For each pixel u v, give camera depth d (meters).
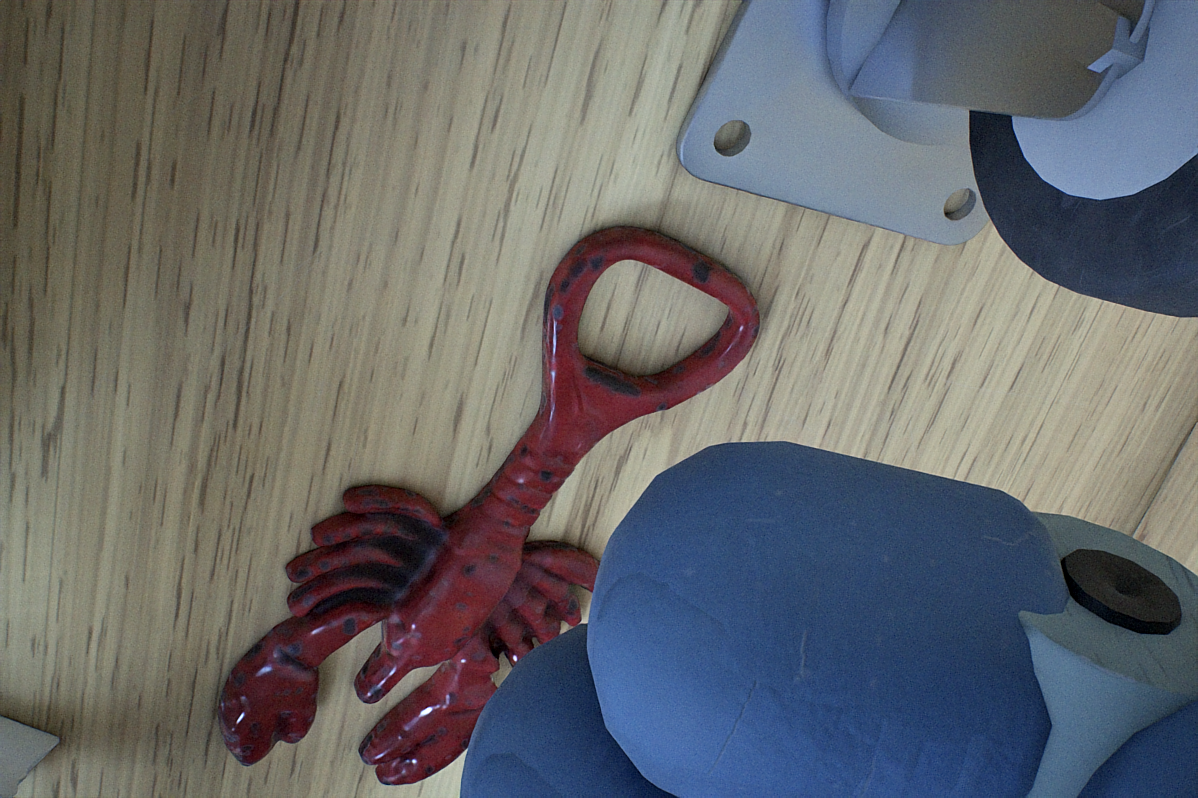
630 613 0.057
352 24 0.254
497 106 0.273
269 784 0.358
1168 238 0.221
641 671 0.056
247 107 0.256
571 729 0.065
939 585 0.056
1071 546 0.063
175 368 0.281
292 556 0.318
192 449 0.293
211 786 0.351
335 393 0.297
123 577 0.306
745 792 0.057
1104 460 0.398
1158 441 0.402
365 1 0.252
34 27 0.236
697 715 0.055
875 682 0.055
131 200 0.258
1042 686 0.056
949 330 0.348
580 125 0.281
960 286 0.341
